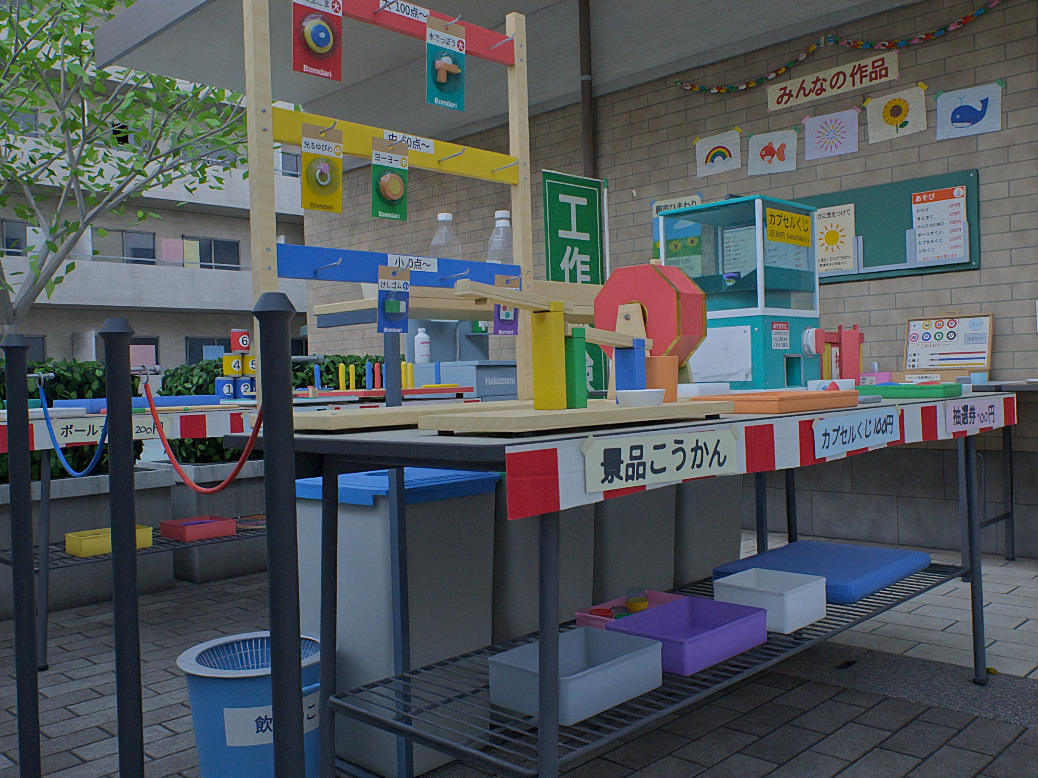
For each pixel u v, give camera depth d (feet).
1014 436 12.318
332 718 4.897
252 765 5.548
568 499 3.637
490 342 19.097
